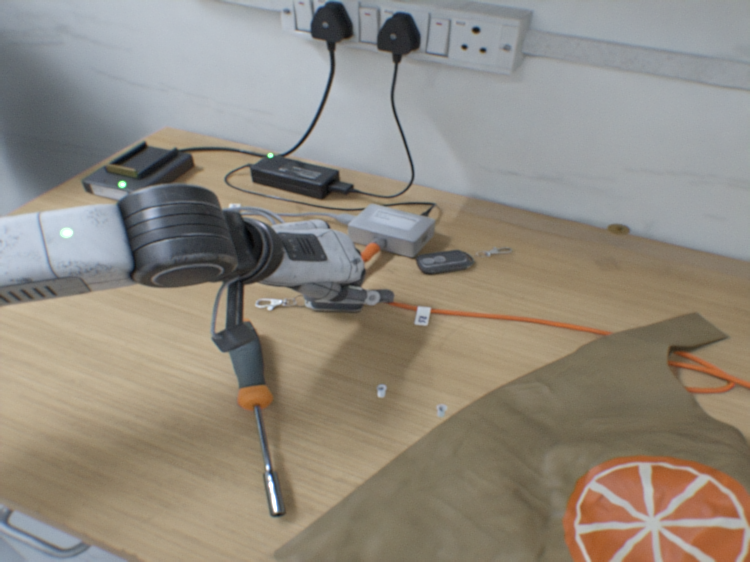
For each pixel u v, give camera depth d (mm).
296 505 539
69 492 545
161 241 463
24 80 1097
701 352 678
